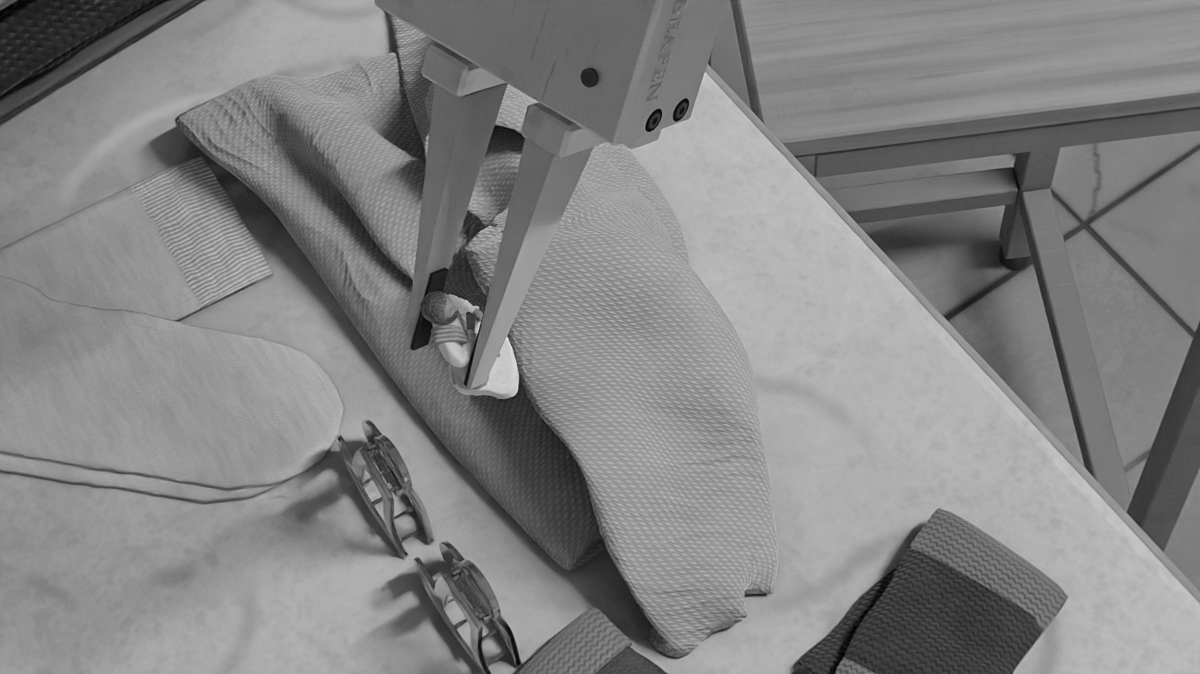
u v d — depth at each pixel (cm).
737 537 91.4
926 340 98.1
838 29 120.0
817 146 117.4
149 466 95.7
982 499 94.4
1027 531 93.6
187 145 104.0
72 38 102.7
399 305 97.2
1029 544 93.3
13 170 103.6
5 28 103.1
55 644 92.4
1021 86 117.9
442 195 78.9
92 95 105.5
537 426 94.4
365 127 100.0
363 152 98.3
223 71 106.0
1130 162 208.7
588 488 89.8
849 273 99.8
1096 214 206.0
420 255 80.5
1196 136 209.8
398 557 93.8
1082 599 92.1
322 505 95.1
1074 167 208.6
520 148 96.5
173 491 95.3
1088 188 207.4
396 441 96.4
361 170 97.8
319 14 107.4
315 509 95.0
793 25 120.2
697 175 102.5
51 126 104.7
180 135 104.3
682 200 101.8
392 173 97.7
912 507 94.3
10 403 97.0
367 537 94.3
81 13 103.2
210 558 94.0
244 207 102.3
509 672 91.3
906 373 97.3
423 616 92.5
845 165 119.6
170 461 95.7
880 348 97.9
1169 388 197.3
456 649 91.8
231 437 96.2
